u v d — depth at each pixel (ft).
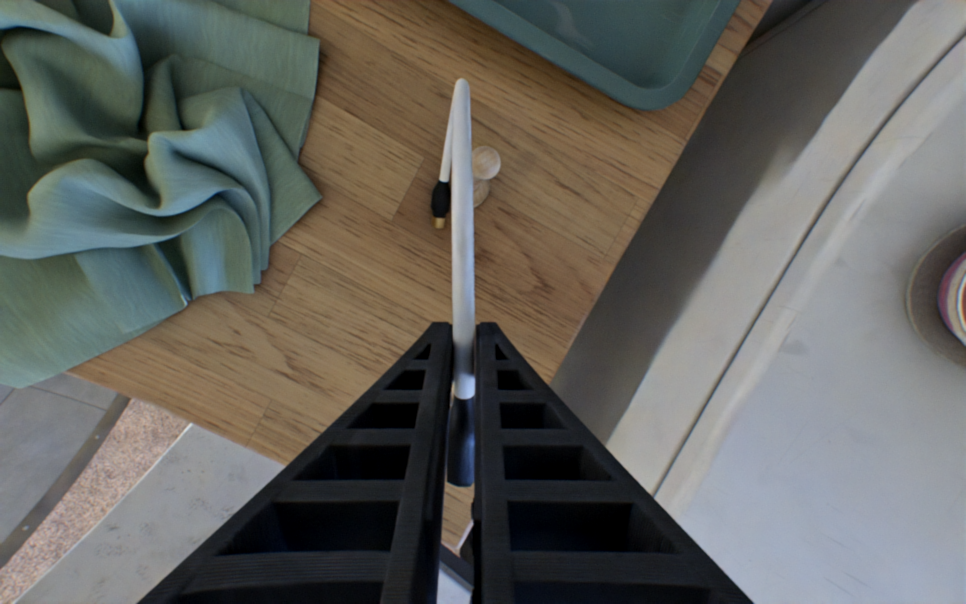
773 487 0.792
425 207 0.963
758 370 0.780
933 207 0.772
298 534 0.223
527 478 0.259
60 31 0.762
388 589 0.175
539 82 0.960
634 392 1.071
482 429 0.260
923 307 0.776
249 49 0.893
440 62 0.944
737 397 0.786
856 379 0.787
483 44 0.947
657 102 0.880
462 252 0.360
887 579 0.811
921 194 0.769
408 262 0.969
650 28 0.953
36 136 0.817
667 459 0.861
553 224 0.983
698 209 1.241
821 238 0.793
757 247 0.932
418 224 0.965
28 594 1.616
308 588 0.181
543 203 0.979
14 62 0.802
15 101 0.854
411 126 0.949
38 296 0.920
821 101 1.002
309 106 0.915
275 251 0.950
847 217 0.776
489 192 0.970
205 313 0.951
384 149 0.949
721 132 1.357
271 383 0.970
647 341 1.132
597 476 0.240
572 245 0.989
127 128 0.890
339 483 0.223
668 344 1.043
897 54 0.899
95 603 1.630
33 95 0.802
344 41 0.929
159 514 1.622
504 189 0.971
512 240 0.980
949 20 0.857
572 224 0.986
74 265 0.916
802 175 0.924
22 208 0.844
